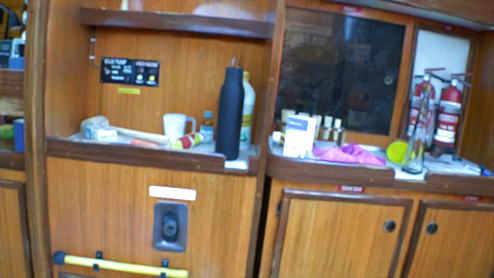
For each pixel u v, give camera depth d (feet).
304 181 3.158
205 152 3.157
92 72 4.013
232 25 3.580
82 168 3.154
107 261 3.290
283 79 4.696
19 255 3.377
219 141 3.387
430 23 4.243
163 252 3.357
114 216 3.264
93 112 4.119
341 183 3.170
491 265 3.463
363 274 3.418
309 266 3.378
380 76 5.163
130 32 3.925
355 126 4.870
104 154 3.130
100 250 3.343
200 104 4.130
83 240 3.316
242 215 3.286
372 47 5.525
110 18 3.528
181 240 3.316
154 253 3.358
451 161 4.256
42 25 2.805
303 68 5.532
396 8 4.035
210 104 4.133
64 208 3.238
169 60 4.009
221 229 3.313
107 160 3.143
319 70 5.543
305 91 4.820
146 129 4.181
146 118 4.151
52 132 3.246
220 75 4.062
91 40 3.921
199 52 3.998
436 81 4.513
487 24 3.782
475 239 3.378
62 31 3.181
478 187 3.221
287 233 3.292
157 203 3.228
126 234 3.308
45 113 3.018
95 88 4.056
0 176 3.225
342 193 3.228
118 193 3.214
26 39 2.755
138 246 3.338
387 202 3.224
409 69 4.334
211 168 3.180
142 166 3.162
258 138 3.685
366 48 4.728
